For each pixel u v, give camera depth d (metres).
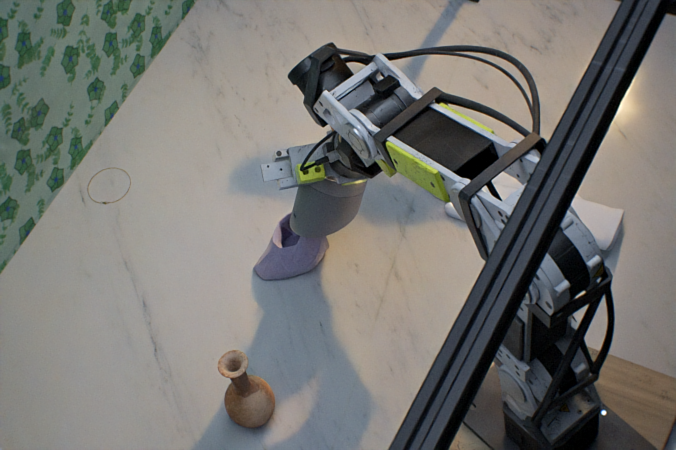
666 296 1.646
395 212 1.777
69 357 1.730
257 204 1.819
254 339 1.702
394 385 1.636
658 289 1.653
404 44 1.937
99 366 1.715
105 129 1.935
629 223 1.712
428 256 1.731
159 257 1.795
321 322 1.701
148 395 1.681
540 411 1.406
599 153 1.779
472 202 1.205
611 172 1.760
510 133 1.820
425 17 1.960
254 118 1.903
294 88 1.923
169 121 1.925
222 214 1.819
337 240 1.766
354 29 1.968
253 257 1.772
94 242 1.826
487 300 0.638
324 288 1.728
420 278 1.715
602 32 1.893
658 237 1.694
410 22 1.959
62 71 1.801
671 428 1.535
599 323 1.640
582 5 1.926
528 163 1.218
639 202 1.727
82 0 1.790
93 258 1.811
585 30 1.900
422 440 0.604
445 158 1.262
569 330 1.398
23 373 1.727
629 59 0.700
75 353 1.732
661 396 1.557
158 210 1.839
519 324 1.305
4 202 1.777
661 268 1.669
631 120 1.801
